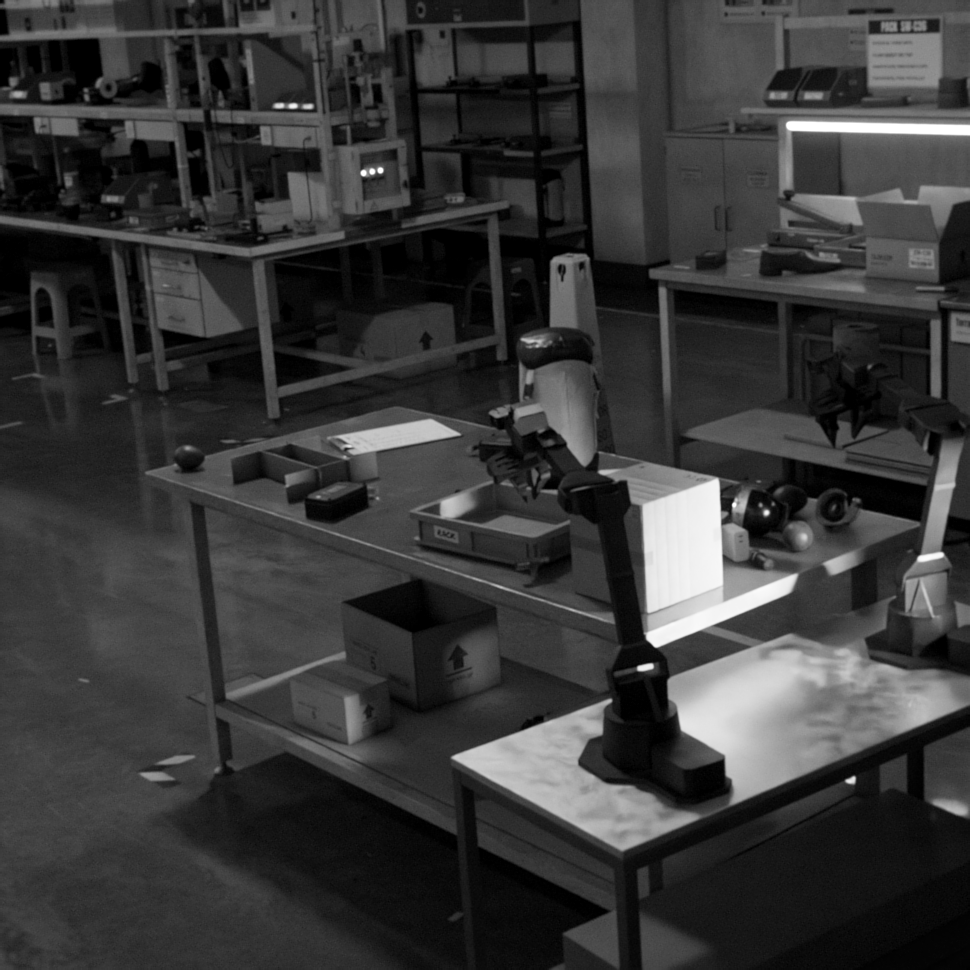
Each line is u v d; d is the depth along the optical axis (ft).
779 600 18.795
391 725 14.728
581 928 10.645
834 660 11.154
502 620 18.847
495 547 12.222
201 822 14.865
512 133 39.392
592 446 13.815
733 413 26.302
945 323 19.392
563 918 12.954
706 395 27.460
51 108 33.641
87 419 29.010
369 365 28.562
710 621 11.102
